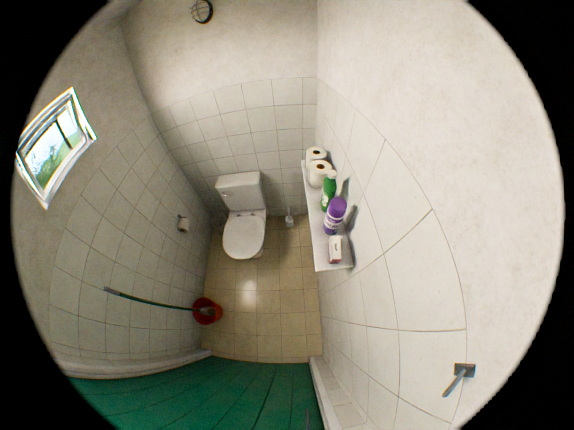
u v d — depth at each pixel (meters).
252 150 1.264
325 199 0.629
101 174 0.473
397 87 0.203
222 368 0.839
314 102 0.937
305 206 1.956
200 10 0.263
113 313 0.413
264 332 1.316
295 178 1.561
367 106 0.343
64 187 0.213
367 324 0.398
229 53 0.604
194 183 1.523
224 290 1.579
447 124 0.125
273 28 0.495
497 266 0.060
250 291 1.575
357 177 0.499
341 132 0.589
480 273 0.085
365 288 0.449
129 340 0.432
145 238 0.859
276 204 1.901
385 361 0.243
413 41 0.099
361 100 0.365
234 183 1.352
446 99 0.108
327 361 0.903
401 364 0.181
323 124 0.863
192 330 1.144
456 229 0.138
